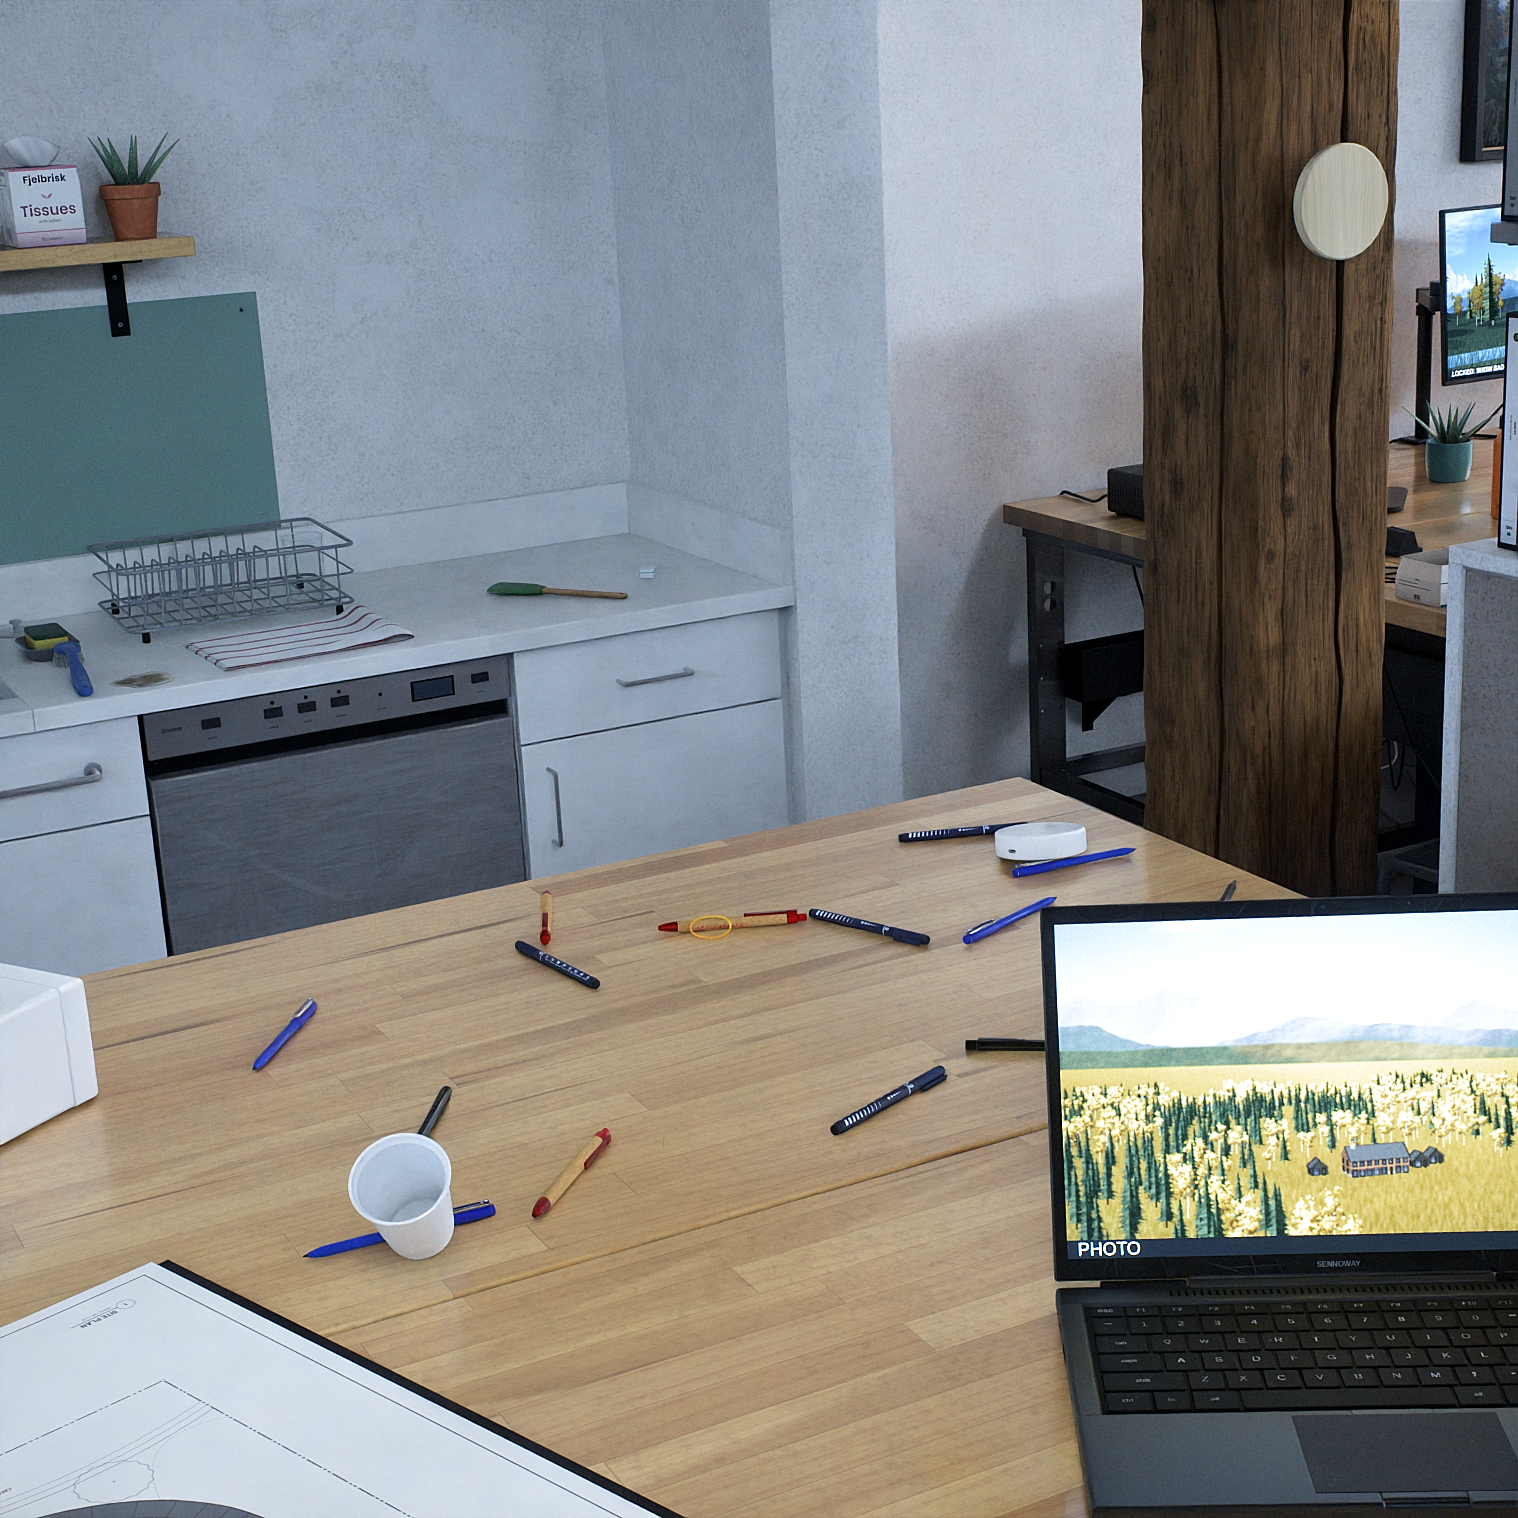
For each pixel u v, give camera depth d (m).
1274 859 3.939
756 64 4.009
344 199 4.358
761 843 2.522
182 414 4.310
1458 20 5.730
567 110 4.513
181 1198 1.798
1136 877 2.363
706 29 4.143
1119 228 5.424
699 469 4.466
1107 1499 1.344
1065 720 5.533
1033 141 5.270
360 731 3.961
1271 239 3.655
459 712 4.035
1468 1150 1.563
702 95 4.198
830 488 4.194
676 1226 1.714
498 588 4.256
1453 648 3.151
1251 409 3.724
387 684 3.932
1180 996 1.576
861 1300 1.601
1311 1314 1.524
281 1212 1.767
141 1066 2.040
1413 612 4.288
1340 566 3.867
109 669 3.877
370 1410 1.490
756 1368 1.526
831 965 2.180
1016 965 2.157
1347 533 3.854
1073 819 2.545
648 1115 1.894
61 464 4.233
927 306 5.241
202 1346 1.575
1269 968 1.573
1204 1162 1.572
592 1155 1.812
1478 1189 1.562
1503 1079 1.563
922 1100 1.895
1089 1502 1.349
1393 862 3.903
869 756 4.356
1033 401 5.423
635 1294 1.624
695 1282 1.635
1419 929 1.568
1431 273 5.867
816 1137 1.841
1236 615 3.838
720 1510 1.381
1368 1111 1.567
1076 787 5.413
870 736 4.348
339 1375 1.532
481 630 4.008
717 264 4.259
